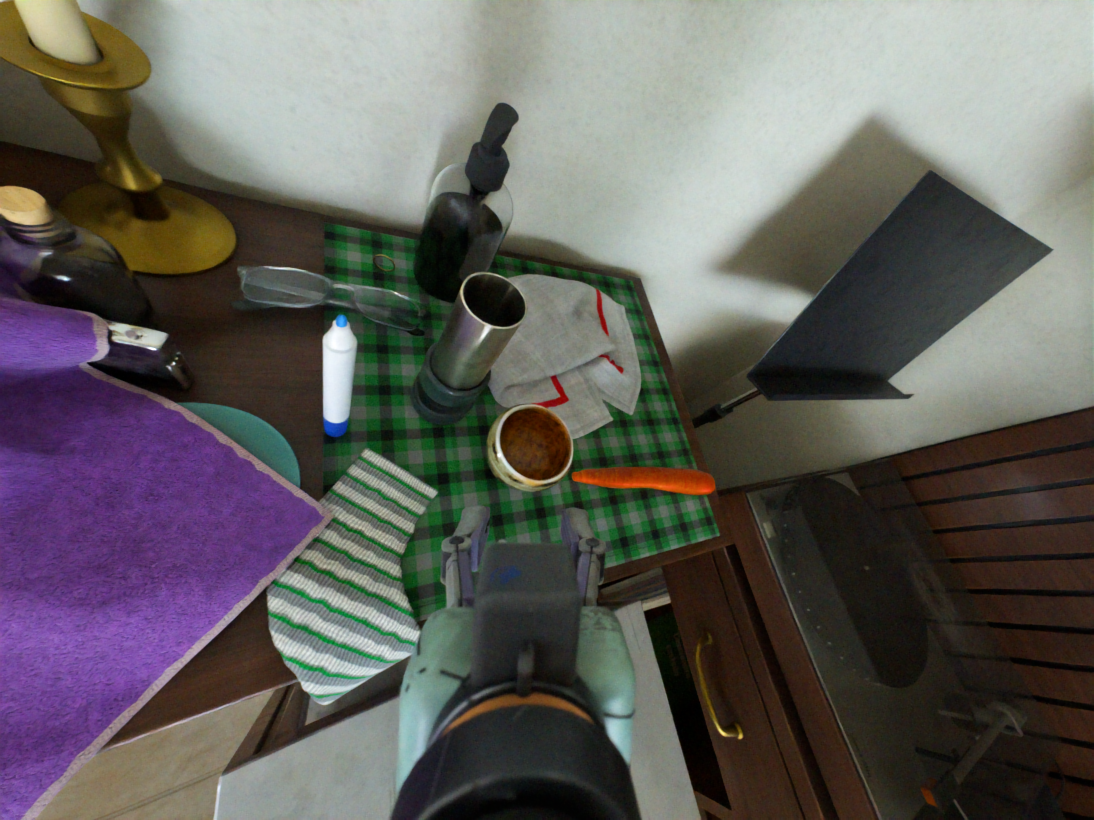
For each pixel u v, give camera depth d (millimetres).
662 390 502
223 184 355
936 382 785
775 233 590
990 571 709
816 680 552
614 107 365
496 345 248
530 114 354
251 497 249
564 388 426
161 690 215
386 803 320
